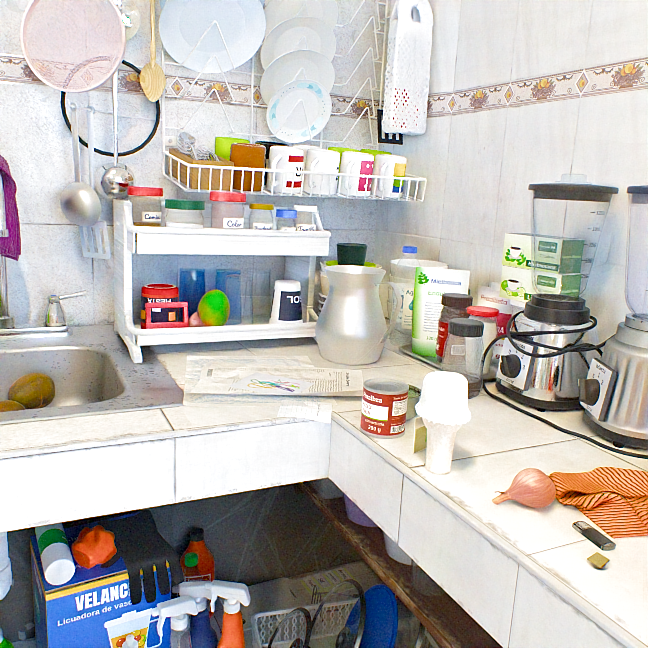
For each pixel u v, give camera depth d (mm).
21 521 833
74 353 1319
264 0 1444
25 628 1613
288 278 1575
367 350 1272
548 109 1260
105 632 1308
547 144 1267
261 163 1383
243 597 1395
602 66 1141
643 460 883
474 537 694
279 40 1505
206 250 1259
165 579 1332
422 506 784
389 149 1730
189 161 1321
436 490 761
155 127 1460
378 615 1560
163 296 1325
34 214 1421
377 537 1523
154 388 1072
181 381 1130
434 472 807
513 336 1099
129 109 1460
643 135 1073
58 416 929
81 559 1305
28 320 1462
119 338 1395
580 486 776
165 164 1520
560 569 613
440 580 756
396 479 836
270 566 1895
